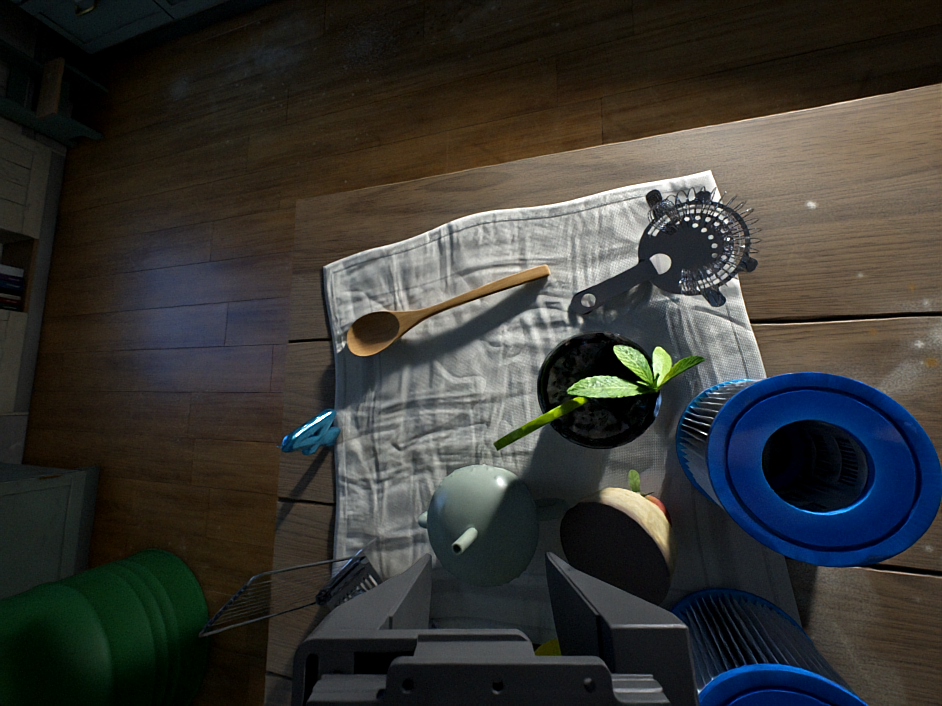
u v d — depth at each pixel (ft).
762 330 1.053
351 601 0.414
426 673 0.292
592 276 1.208
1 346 6.027
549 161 1.299
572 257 1.235
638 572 0.886
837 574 0.945
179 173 5.846
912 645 0.889
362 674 0.333
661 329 1.128
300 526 1.433
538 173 1.306
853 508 0.706
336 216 1.550
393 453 1.348
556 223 1.262
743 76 3.560
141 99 6.358
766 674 0.712
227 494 4.844
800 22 3.466
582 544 0.975
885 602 0.912
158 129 6.128
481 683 0.289
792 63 3.447
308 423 1.249
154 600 4.363
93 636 3.796
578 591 0.430
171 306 5.558
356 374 1.430
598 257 1.209
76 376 6.037
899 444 0.696
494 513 0.918
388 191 1.487
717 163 1.138
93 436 5.749
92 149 6.622
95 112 6.724
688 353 1.099
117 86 6.612
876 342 0.974
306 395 1.493
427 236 1.405
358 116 4.906
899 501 0.687
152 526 5.172
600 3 4.076
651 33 3.871
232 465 4.873
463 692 0.288
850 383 0.728
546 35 4.226
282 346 4.849
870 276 0.994
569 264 1.235
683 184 1.156
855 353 0.985
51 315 6.426
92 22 5.783
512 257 1.297
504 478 0.966
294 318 1.555
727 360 1.066
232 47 5.810
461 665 0.292
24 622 3.591
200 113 5.859
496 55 4.390
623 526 0.893
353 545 1.351
